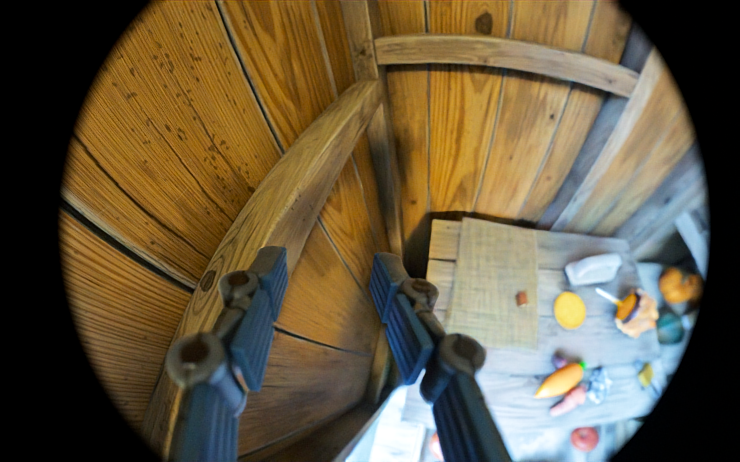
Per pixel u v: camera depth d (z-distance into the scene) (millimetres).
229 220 126
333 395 319
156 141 68
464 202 552
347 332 378
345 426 300
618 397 198
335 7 190
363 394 542
